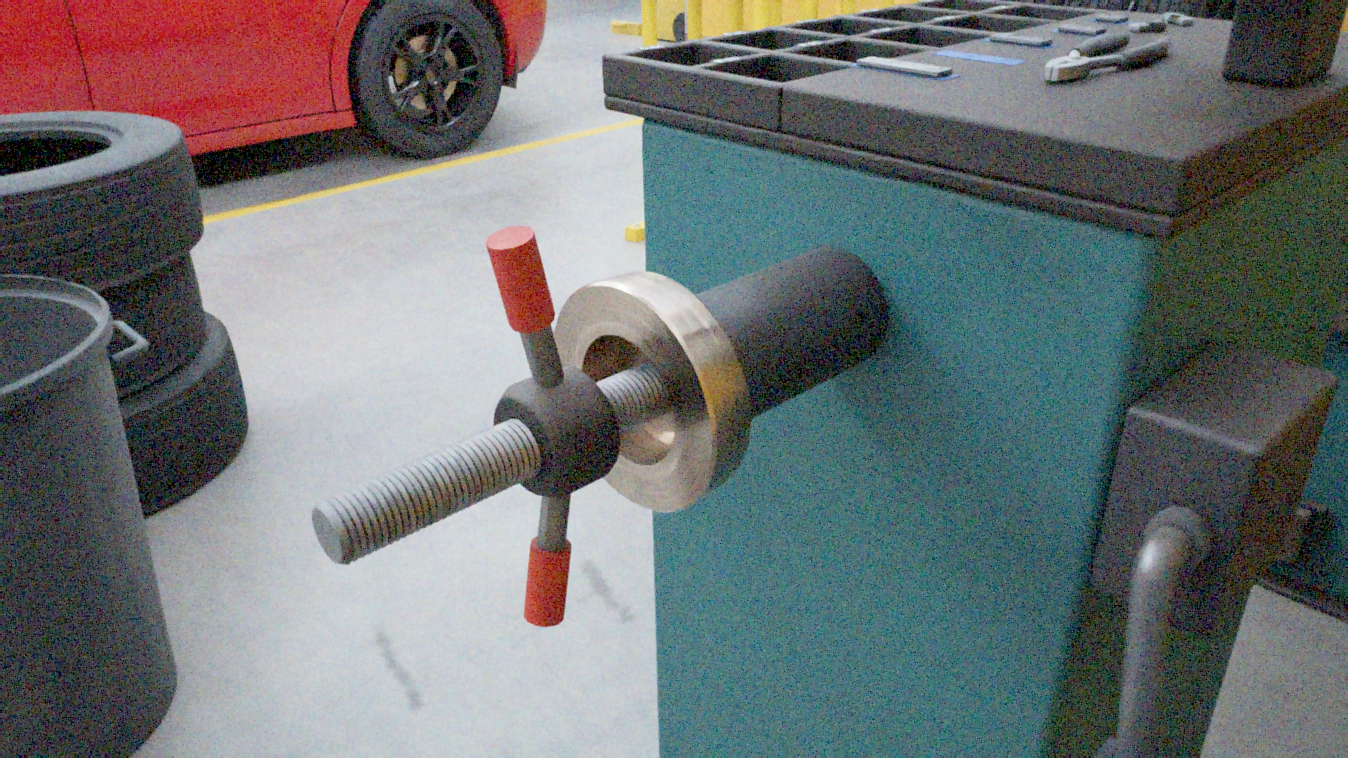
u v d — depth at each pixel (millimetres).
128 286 1725
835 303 698
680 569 1029
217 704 1421
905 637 829
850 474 813
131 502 1301
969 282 676
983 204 650
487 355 2408
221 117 3377
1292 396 632
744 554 946
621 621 1567
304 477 1941
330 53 3550
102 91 3103
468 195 3549
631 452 663
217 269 2932
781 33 960
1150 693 621
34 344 1368
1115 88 699
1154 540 602
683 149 829
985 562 743
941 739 837
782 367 663
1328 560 1569
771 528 905
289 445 2047
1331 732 1356
